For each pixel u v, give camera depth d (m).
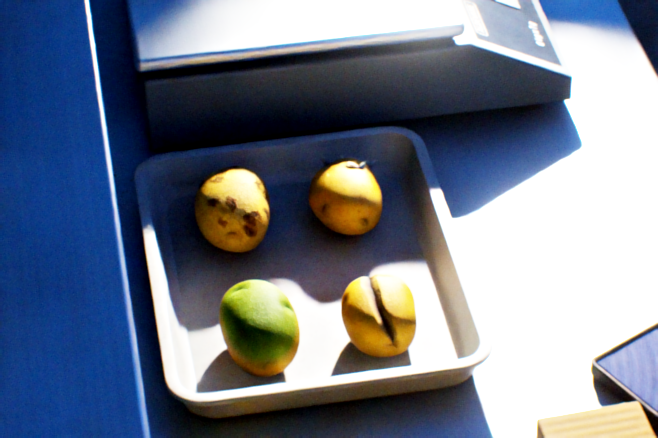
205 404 1.220
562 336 1.301
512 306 1.325
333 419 1.246
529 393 1.260
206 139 1.449
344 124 1.462
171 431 1.241
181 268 1.359
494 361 1.284
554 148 1.461
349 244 1.375
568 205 1.408
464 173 1.440
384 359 1.283
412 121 1.491
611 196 1.415
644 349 1.274
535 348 1.293
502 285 1.342
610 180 1.430
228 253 1.370
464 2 1.488
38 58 0.644
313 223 1.394
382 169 1.439
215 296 1.335
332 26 1.421
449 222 1.349
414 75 1.445
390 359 1.283
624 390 1.244
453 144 1.467
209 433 1.239
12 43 0.651
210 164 1.420
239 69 1.419
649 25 2.228
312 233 1.385
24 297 0.552
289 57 1.428
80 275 0.559
